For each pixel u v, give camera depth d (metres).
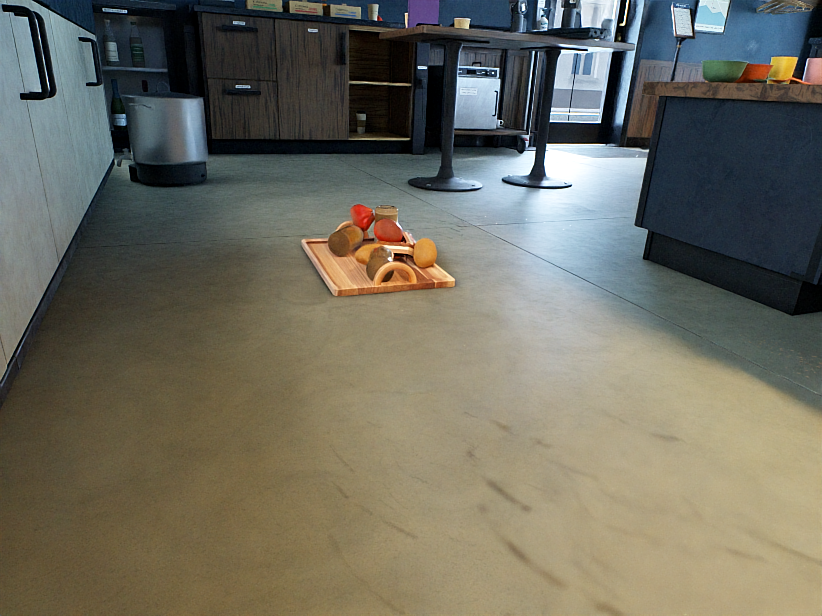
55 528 0.678
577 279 1.661
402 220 2.272
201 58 3.625
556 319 1.365
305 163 3.664
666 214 1.764
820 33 6.208
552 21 4.963
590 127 5.759
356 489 0.767
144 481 0.763
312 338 1.205
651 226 1.825
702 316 1.426
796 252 1.405
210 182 2.876
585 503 0.761
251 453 0.829
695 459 0.864
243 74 3.721
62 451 0.815
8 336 0.788
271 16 3.643
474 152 4.707
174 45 3.620
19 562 0.630
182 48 3.989
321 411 0.942
